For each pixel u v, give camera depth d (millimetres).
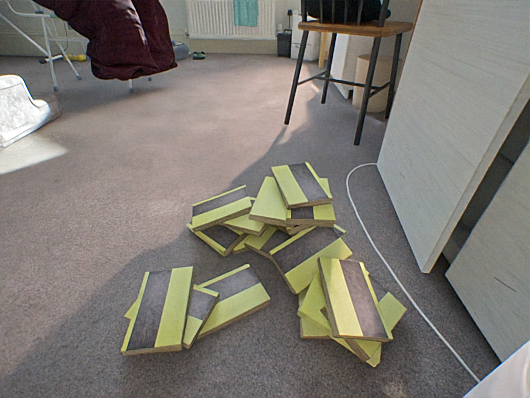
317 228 659
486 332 516
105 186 939
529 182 436
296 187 671
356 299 522
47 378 474
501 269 484
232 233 713
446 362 504
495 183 577
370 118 1500
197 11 2736
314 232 653
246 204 711
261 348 518
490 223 508
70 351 508
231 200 746
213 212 725
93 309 575
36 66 2356
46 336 530
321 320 503
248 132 1320
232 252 708
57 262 673
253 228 656
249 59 2780
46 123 1351
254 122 1423
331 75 2096
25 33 2607
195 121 1423
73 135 1264
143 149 1163
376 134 1329
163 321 511
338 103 1697
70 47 2667
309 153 1157
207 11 2737
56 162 1063
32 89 1823
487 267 513
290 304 594
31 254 693
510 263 467
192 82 2039
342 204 881
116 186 940
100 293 606
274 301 599
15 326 545
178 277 582
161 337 488
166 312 525
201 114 1506
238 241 703
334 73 1874
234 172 1026
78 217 808
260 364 496
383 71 1429
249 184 964
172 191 922
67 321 554
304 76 2239
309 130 1352
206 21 2783
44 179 967
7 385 465
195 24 2800
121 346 516
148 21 1674
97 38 1560
